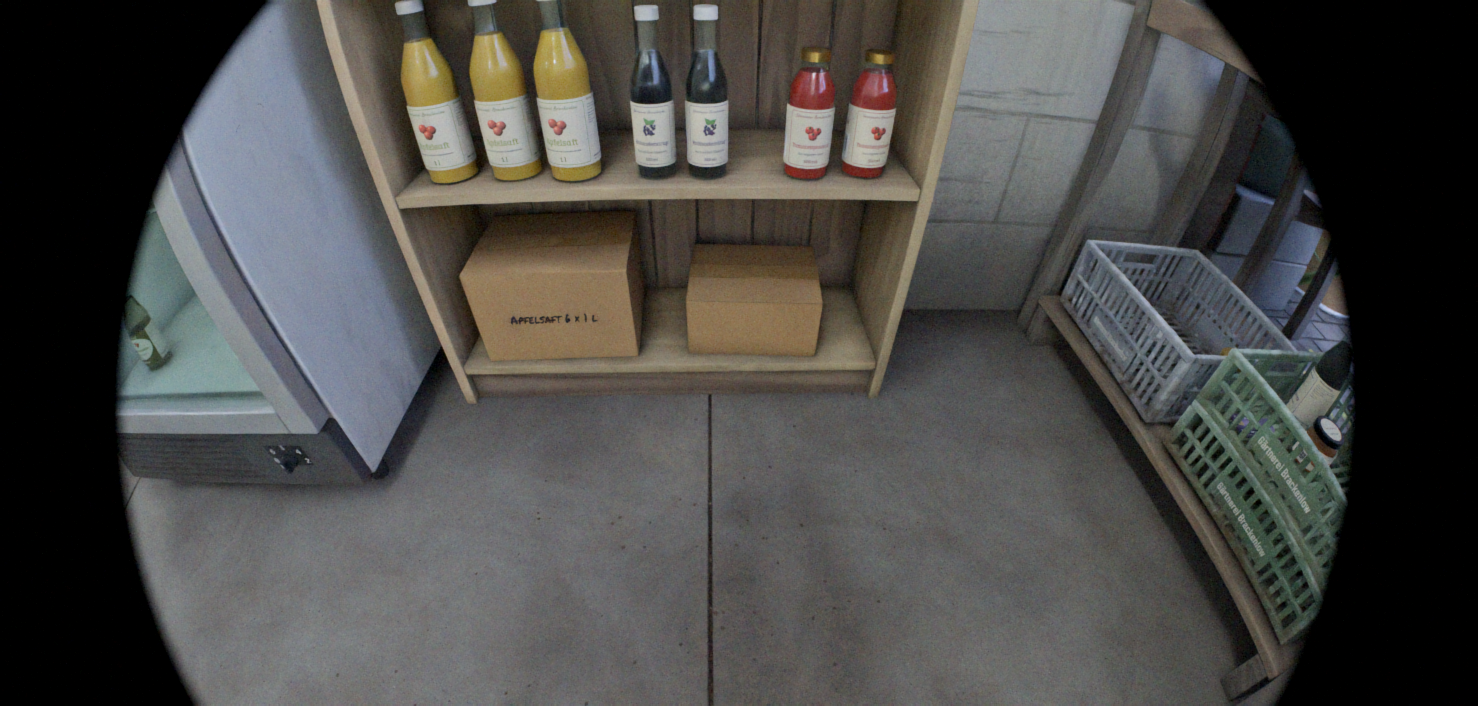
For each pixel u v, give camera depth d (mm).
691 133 788
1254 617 663
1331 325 1452
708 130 777
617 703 713
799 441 1060
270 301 659
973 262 1291
